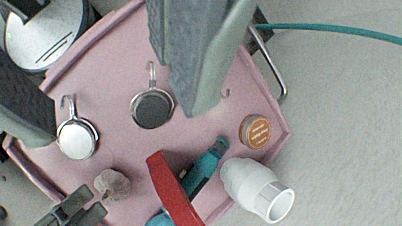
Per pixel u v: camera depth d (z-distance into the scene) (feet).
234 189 0.847
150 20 0.192
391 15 1.207
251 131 1.004
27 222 2.478
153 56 0.811
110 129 0.784
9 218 2.202
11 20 1.376
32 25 1.608
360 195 0.656
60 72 0.608
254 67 0.984
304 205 0.879
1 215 1.910
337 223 0.654
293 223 0.841
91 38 0.633
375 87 0.996
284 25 1.819
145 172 0.887
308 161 1.086
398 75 0.831
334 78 1.455
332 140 1.051
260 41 1.010
